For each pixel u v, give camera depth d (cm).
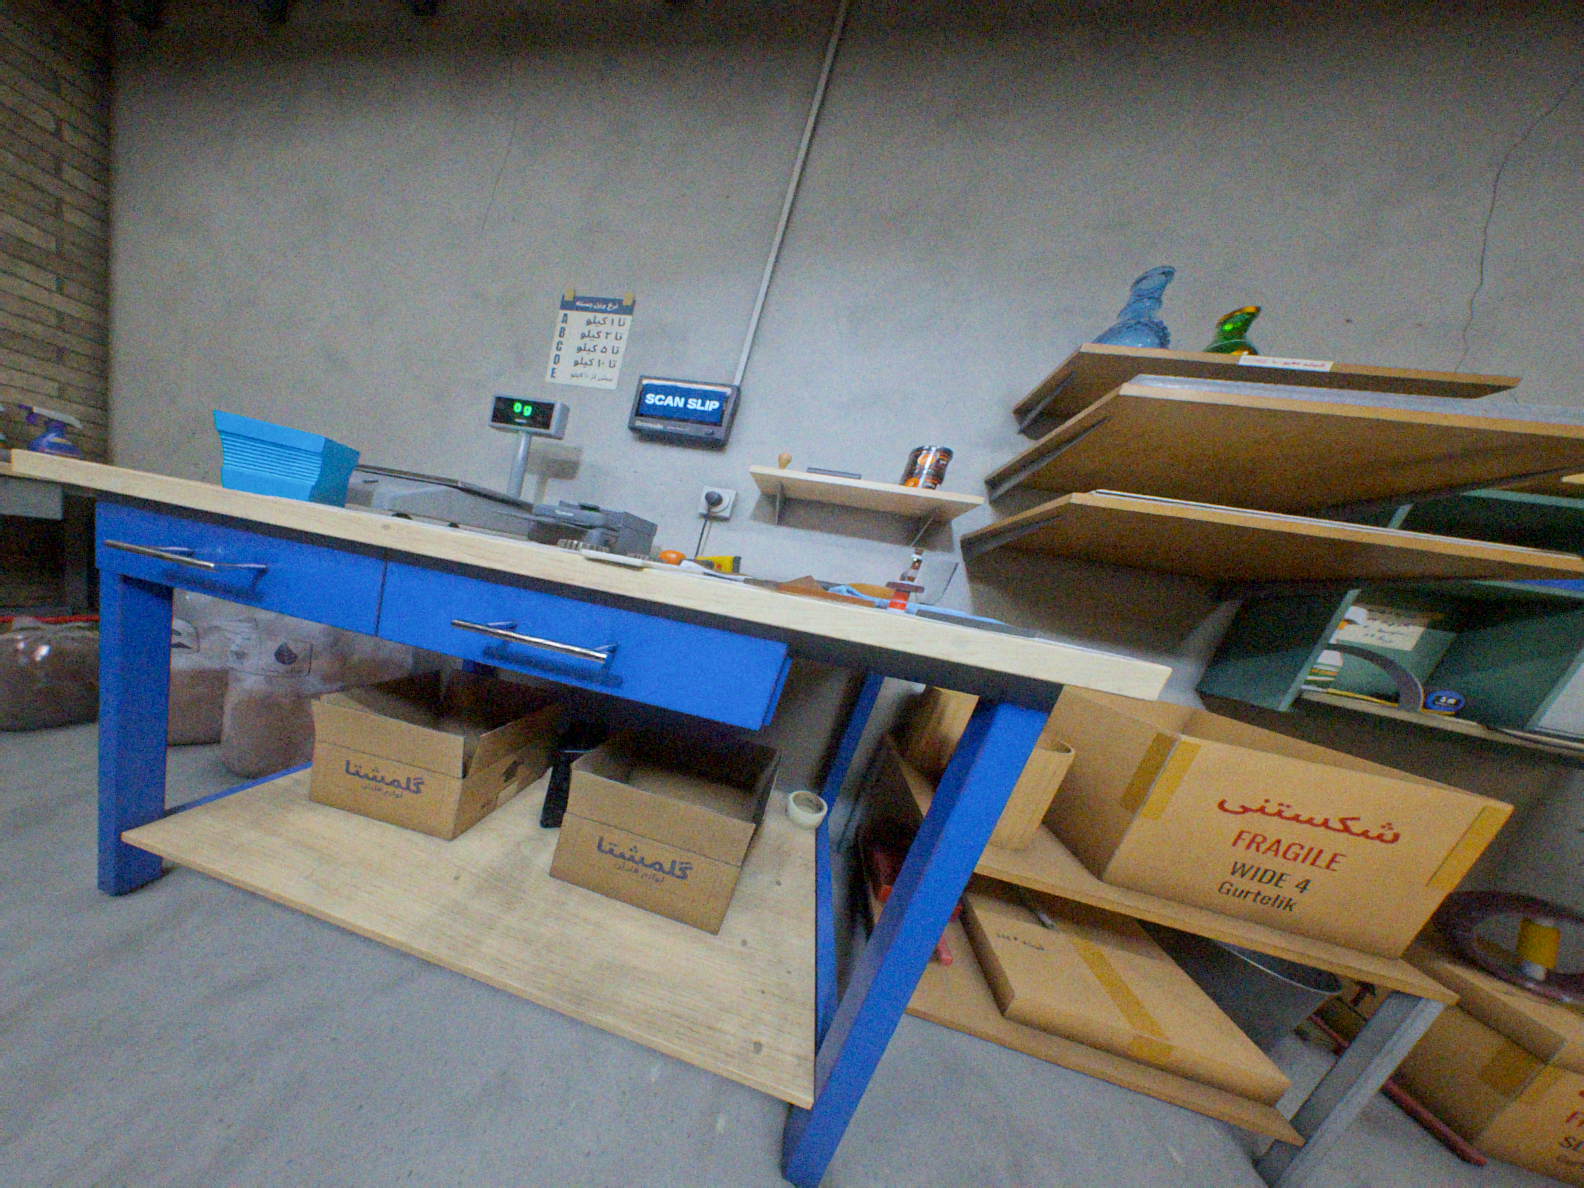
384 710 70.9
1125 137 68.7
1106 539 59.6
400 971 51.5
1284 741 58.6
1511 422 38.7
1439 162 62.2
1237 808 44.1
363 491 49.5
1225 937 42.9
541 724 73.4
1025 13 69.0
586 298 89.2
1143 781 46.6
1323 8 62.4
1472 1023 56.1
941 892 32.3
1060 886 45.5
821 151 77.3
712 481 89.5
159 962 47.8
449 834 60.0
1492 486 47.3
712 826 50.0
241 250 104.3
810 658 32.3
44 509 91.1
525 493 98.4
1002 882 73.3
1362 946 43.6
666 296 86.2
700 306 85.1
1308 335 67.7
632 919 53.0
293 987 47.8
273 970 49.1
